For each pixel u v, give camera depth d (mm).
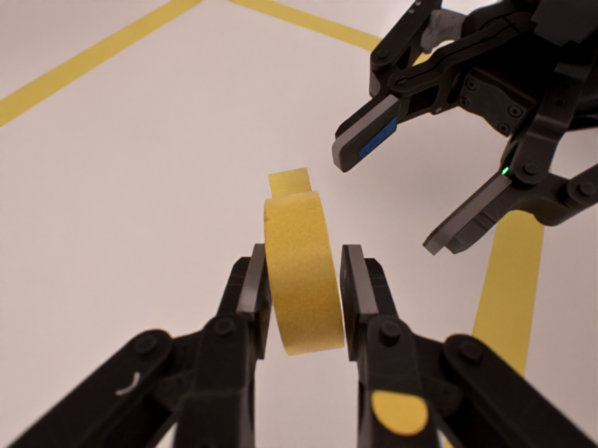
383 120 138
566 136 307
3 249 215
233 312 90
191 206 241
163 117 292
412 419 54
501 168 136
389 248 231
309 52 361
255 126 291
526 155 116
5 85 306
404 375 67
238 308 86
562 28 122
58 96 301
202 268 215
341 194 255
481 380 66
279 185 160
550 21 124
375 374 67
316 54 359
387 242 233
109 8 393
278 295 95
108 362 70
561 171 282
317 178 262
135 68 329
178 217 236
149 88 313
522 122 131
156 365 69
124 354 72
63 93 303
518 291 218
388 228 240
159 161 263
